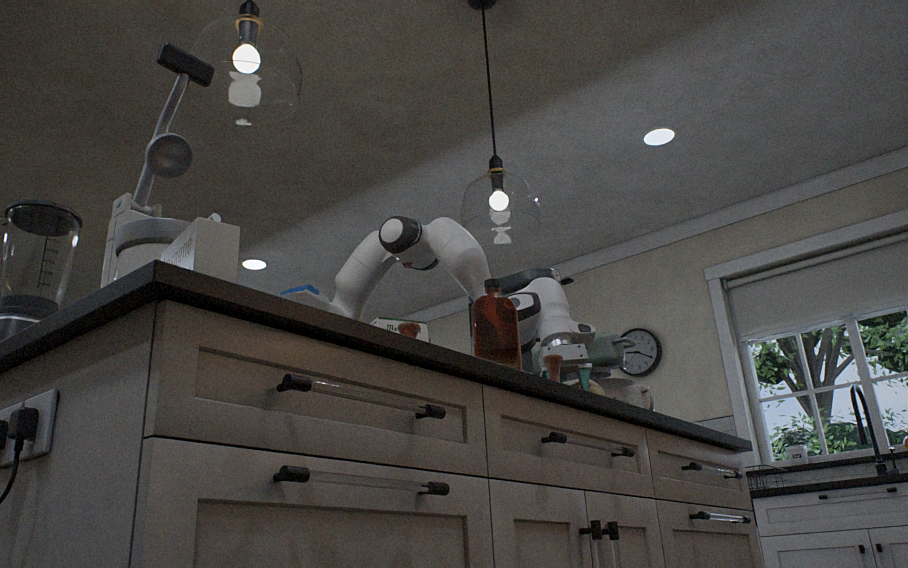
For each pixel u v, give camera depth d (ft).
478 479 4.121
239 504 2.982
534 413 4.722
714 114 11.968
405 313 19.831
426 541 3.716
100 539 2.800
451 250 6.443
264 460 3.103
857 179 13.664
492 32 9.984
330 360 3.538
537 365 7.966
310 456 3.346
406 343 3.867
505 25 9.871
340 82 10.814
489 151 12.688
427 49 10.240
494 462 4.272
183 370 2.936
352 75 10.681
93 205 13.800
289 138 12.071
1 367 3.769
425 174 13.294
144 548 2.625
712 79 11.128
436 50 10.266
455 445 4.054
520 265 17.219
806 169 13.718
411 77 10.780
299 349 3.413
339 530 3.326
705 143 12.751
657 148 12.832
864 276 13.424
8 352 3.594
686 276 15.347
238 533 2.945
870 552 10.358
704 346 14.720
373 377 3.724
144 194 4.629
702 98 11.557
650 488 5.624
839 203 13.796
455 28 9.882
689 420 14.525
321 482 3.295
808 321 13.827
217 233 3.364
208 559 2.819
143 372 2.920
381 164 12.921
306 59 10.321
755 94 11.521
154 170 4.516
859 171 13.618
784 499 11.230
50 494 3.150
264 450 3.164
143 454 2.776
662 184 14.001
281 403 3.280
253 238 15.341
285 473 3.012
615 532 4.796
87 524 2.890
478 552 3.952
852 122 12.353
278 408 3.260
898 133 12.725
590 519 4.871
